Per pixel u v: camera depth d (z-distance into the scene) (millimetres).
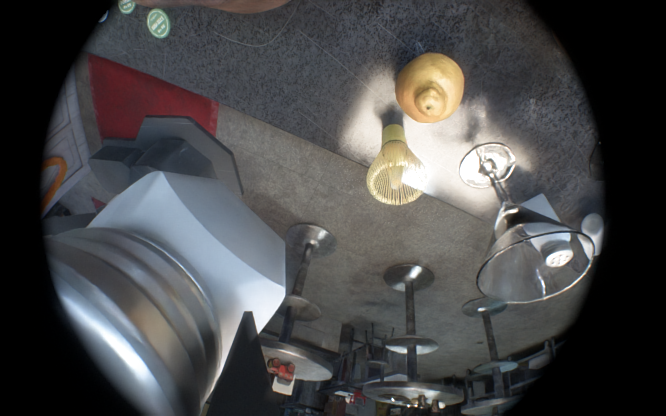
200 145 385
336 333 3109
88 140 1905
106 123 1736
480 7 214
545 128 274
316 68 288
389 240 1996
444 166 340
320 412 3969
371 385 1506
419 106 222
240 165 1770
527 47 225
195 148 391
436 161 338
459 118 293
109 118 1697
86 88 1551
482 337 2901
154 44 297
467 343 3083
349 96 303
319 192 1798
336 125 331
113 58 317
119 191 438
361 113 314
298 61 286
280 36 271
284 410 5114
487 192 353
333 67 284
